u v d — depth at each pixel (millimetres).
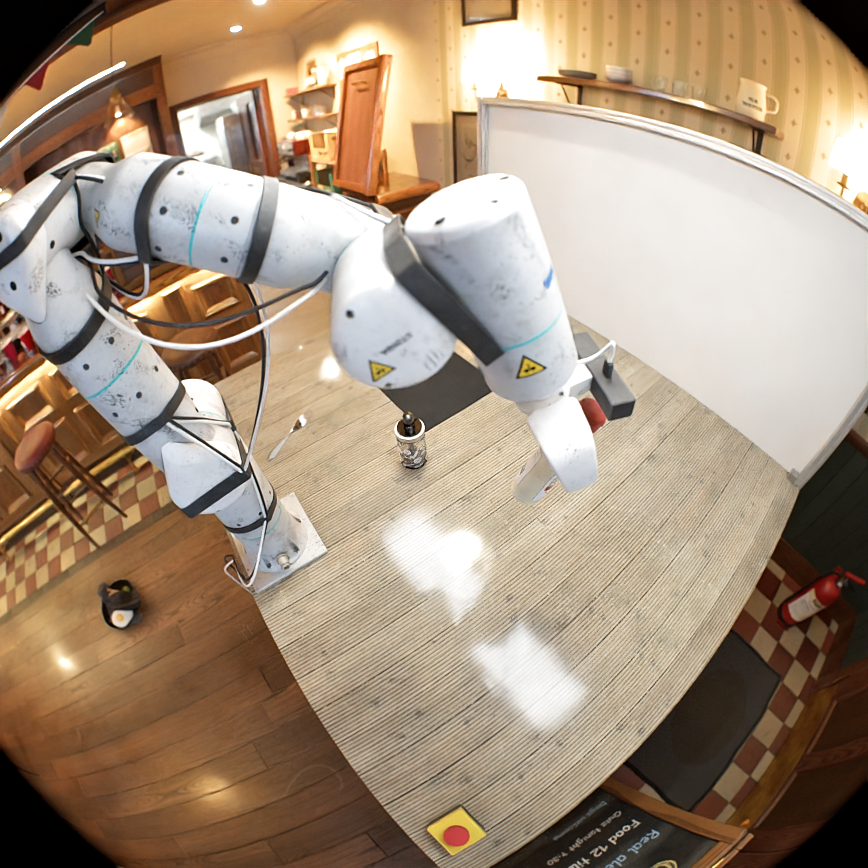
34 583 1413
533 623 691
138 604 1405
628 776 991
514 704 585
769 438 902
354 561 791
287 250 311
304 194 313
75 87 1155
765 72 609
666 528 806
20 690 877
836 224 489
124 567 1601
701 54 754
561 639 664
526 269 271
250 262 303
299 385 1171
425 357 310
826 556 1232
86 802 567
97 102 1594
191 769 967
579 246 1186
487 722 565
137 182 227
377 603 728
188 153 4873
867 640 839
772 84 623
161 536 1750
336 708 581
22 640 1124
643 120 732
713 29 630
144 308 1712
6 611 1206
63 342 256
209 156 5085
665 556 760
